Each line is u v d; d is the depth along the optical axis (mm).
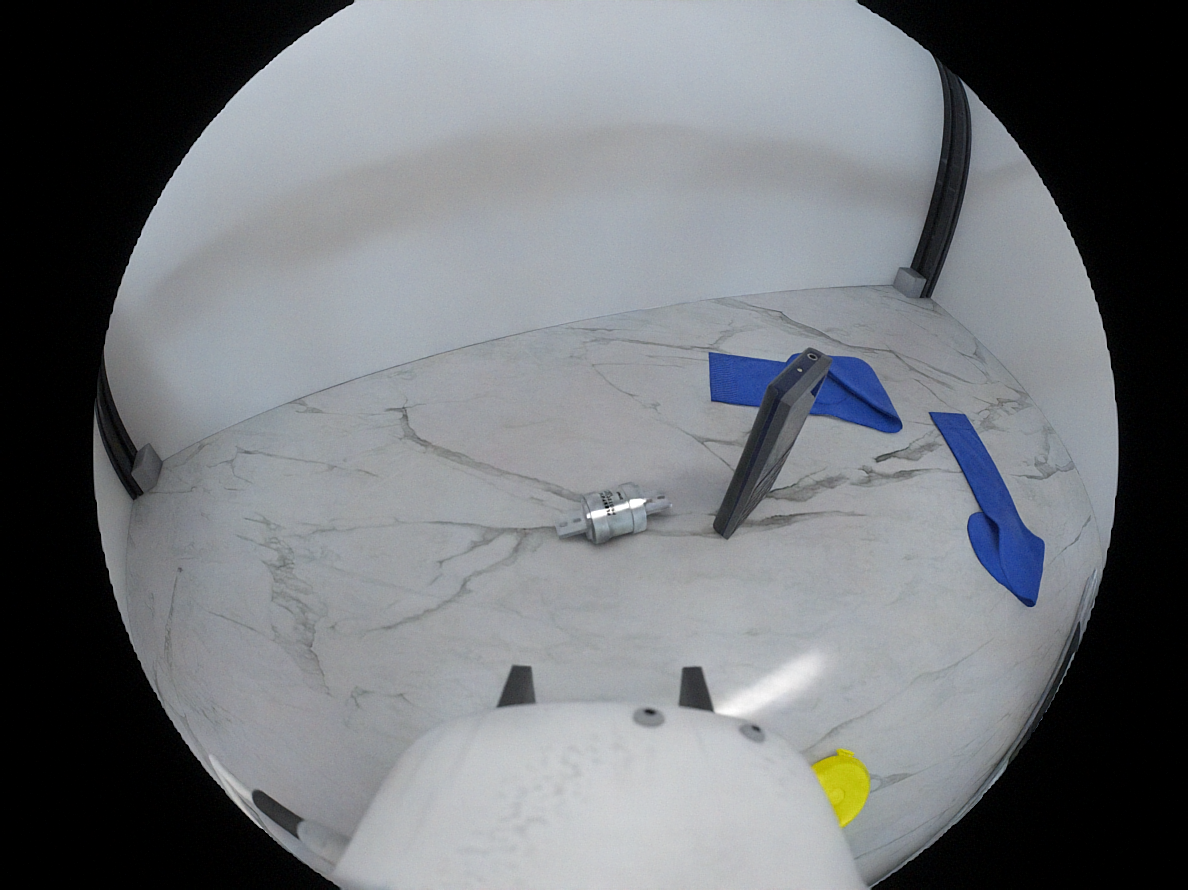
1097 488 209
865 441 292
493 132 230
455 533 239
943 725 144
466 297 325
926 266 456
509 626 203
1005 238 308
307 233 224
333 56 122
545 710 52
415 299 307
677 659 193
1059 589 176
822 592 214
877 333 403
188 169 98
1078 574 174
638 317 393
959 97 191
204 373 246
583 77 216
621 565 228
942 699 156
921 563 220
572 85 219
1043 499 245
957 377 362
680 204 326
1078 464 264
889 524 242
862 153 319
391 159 215
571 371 337
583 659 193
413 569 222
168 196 95
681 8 174
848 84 245
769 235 380
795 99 260
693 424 300
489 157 244
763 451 178
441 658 189
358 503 250
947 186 353
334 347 303
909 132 297
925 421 310
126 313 130
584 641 200
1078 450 263
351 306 285
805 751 155
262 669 165
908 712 157
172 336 200
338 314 285
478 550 232
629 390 323
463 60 177
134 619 131
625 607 212
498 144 239
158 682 104
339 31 99
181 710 107
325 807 116
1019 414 329
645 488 263
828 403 312
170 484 246
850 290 471
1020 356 360
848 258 439
